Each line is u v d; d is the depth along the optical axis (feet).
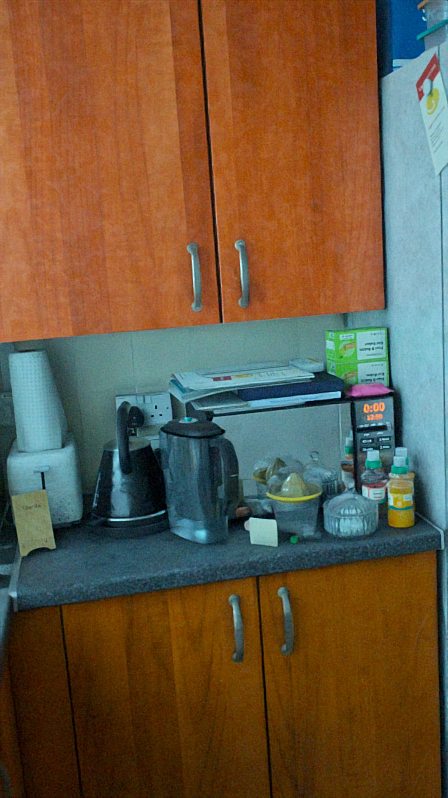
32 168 5.330
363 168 5.781
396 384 6.020
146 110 5.413
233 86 5.500
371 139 5.756
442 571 5.547
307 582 5.315
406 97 5.349
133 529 5.640
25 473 5.763
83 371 6.644
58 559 5.338
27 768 5.143
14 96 5.233
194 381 5.854
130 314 5.625
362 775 5.658
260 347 6.913
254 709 5.398
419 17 5.720
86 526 5.961
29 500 5.490
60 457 5.806
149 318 5.657
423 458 5.669
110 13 5.263
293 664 5.399
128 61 5.336
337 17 5.561
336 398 5.914
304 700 5.463
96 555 5.363
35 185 5.352
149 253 5.579
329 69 5.611
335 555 5.232
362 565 5.375
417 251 5.421
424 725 5.691
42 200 5.378
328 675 5.467
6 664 4.889
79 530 5.883
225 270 5.707
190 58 5.412
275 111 5.586
